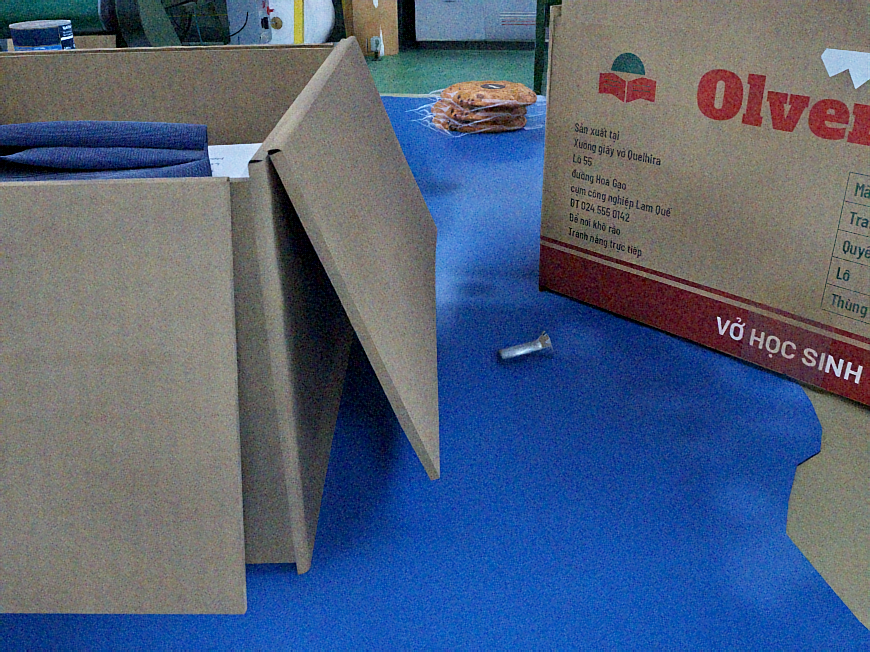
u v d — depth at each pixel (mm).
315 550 338
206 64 516
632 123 470
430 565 329
